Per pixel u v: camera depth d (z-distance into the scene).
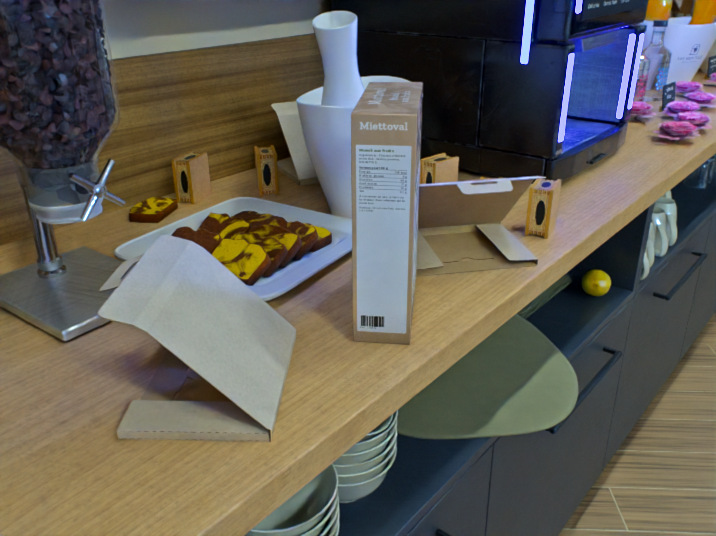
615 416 1.716
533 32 1.244
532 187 1.097
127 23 1.196
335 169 1.108
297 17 1.504
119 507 0.585
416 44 1.406
